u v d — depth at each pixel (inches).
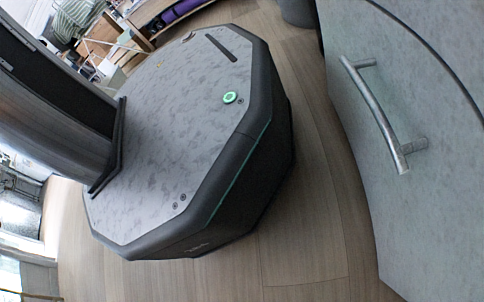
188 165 8.25
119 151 11.73
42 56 6.76
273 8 31.48
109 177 11.01
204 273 15.44
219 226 8.44
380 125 4.30
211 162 7.74
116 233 8.78
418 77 3.00
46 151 7.06
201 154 8.17
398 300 6.99
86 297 21.28
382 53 4.40
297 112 18.58
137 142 11.30
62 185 52.35
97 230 9.92
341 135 15.46
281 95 12.26
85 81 11.45
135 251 7.73
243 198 9.21
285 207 15.20
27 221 57.99
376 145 7.62
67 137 8.07
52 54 7.91
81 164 9.36
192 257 13.16
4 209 41.19
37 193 111.65
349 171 13.90
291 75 21.07
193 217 7.09
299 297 11.16
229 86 9.34
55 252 37.70
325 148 15.73
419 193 4.05
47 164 7.64
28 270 20.93
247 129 7.75
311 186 14.95
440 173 2.83
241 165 7.69
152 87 13.99
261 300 12.24
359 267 10.22
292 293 11.57
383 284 8.48
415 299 3.00
